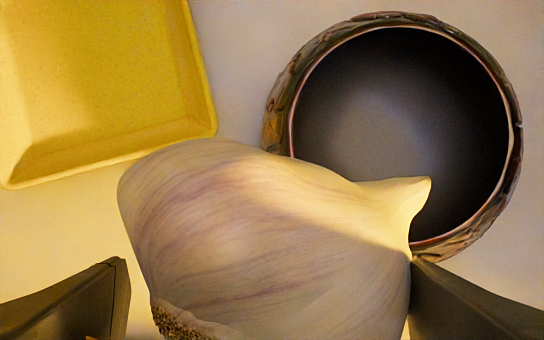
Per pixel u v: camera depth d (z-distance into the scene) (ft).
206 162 0.466
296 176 0.480
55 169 0.945
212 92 0.995
